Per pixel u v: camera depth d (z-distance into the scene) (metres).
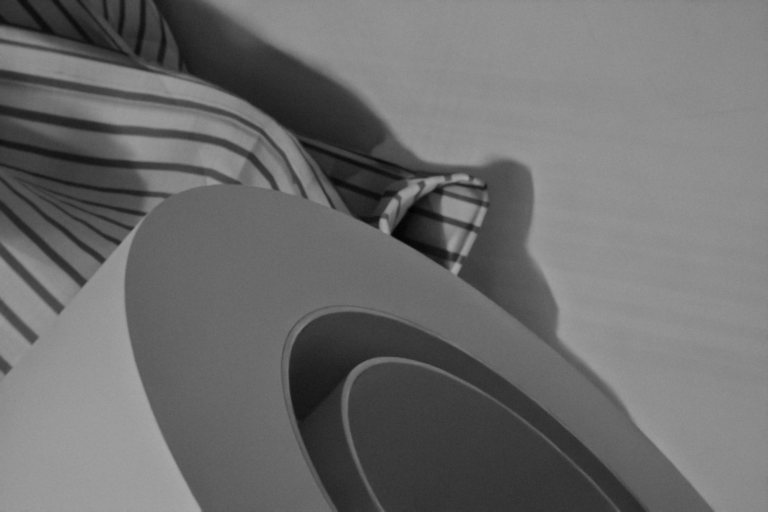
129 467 0.087
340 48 0.402
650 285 0.369
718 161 0.353
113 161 0.380
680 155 0.358
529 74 0.374
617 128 0.365
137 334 0.092
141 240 0.100
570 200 0.375
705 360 0.365
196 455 0.087
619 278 0.373
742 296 0.357
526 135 0.378
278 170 0.374
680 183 0.359
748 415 0.362
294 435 0.095
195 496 0.084
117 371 0.090
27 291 0.342
